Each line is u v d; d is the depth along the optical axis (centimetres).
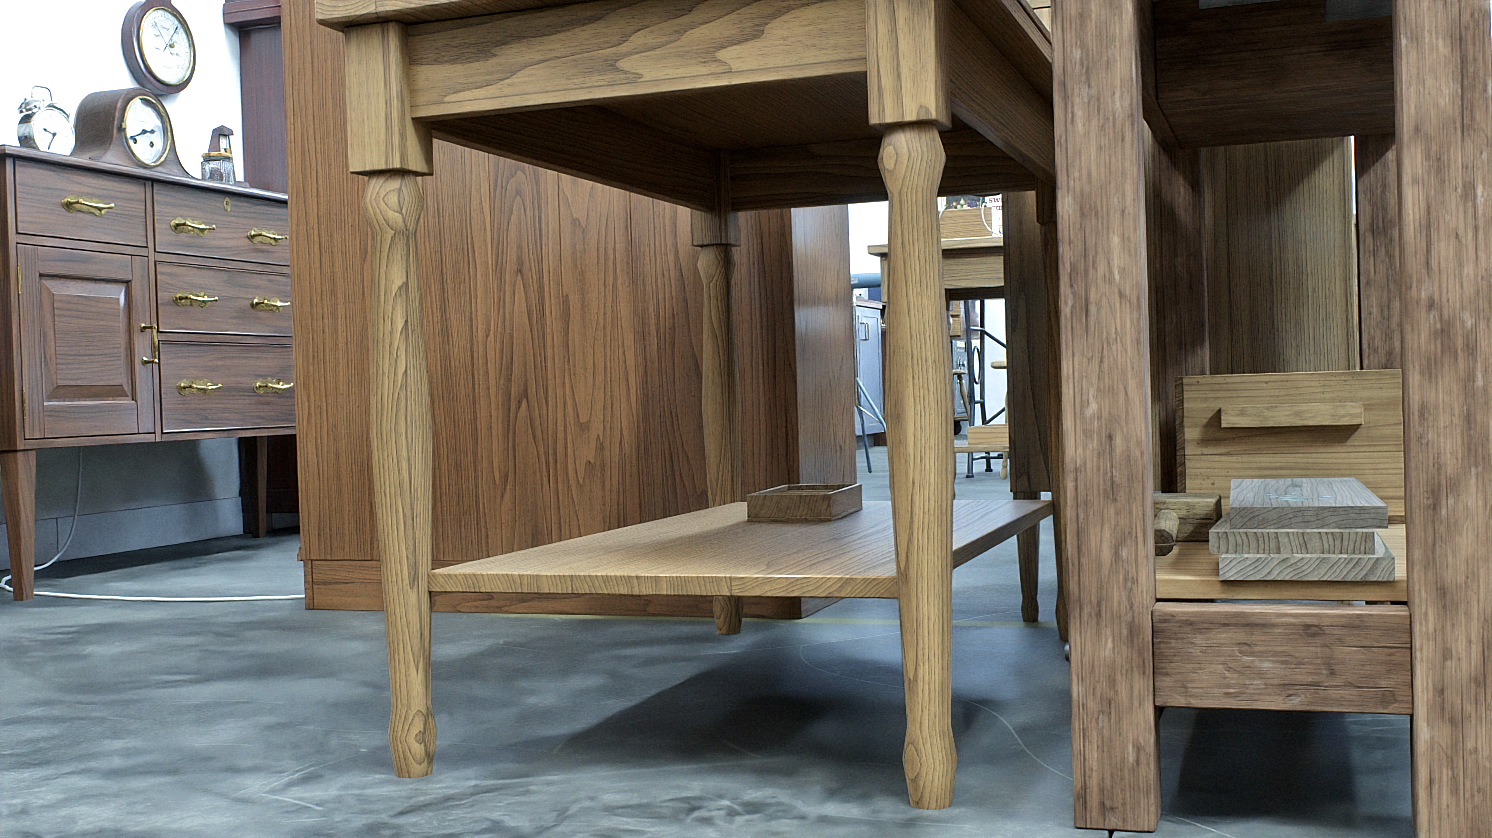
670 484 256.8
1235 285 226.5
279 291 386.0
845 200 229.2
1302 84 167.9
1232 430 175.6
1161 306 212.3
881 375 984.4
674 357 255.9
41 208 313.0
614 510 260.3
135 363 337.5
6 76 378.9
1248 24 169.6
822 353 262.7
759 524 195.2
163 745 170.2
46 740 174.7
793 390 249.1
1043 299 235.8
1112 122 124.5
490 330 267.1
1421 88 116.9
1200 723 164.6
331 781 151.5
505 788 146.7
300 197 279.2
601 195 259.4
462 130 163.5
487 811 138.6
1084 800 126.8
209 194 361.9
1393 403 170.1
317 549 280.1
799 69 137.2
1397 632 119.7
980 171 222.4
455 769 154.9
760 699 185.5
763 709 179.6
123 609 289.8
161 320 345.5
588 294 260.7
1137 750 125.3
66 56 397.8
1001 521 188.1
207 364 359.8
